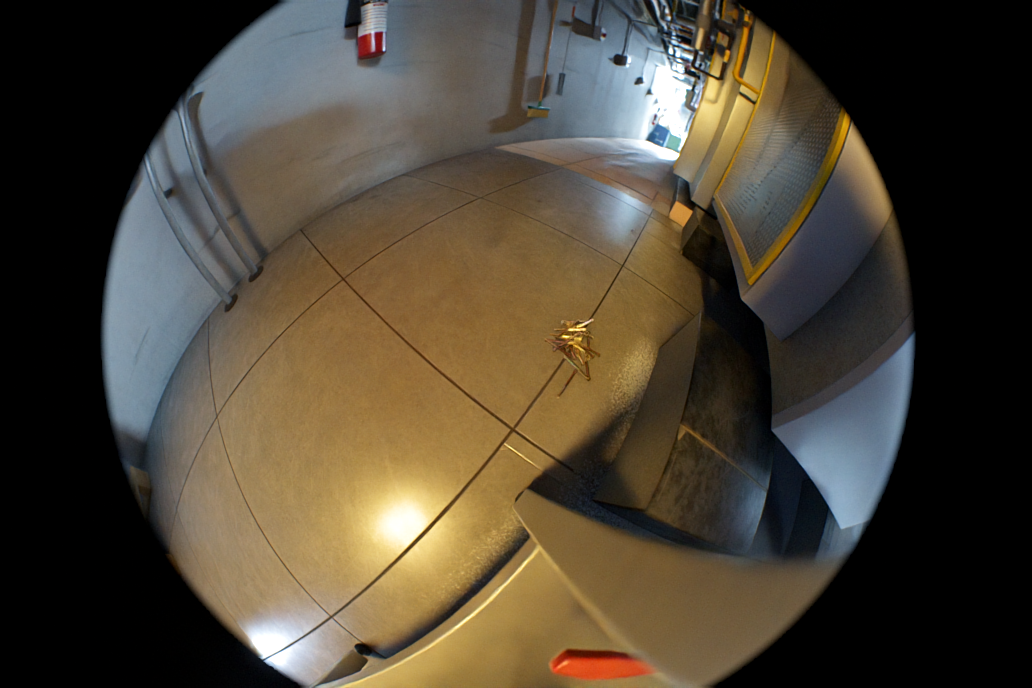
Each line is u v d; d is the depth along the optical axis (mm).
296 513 233
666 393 345
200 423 226
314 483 280
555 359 471
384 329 471
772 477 301
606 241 732
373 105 559
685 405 263
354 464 319
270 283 518
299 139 422
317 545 211
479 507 313
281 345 414
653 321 556
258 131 245
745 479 192
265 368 375
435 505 306
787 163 122
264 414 319
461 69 671
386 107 612
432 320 494
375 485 307
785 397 188
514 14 422
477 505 314
